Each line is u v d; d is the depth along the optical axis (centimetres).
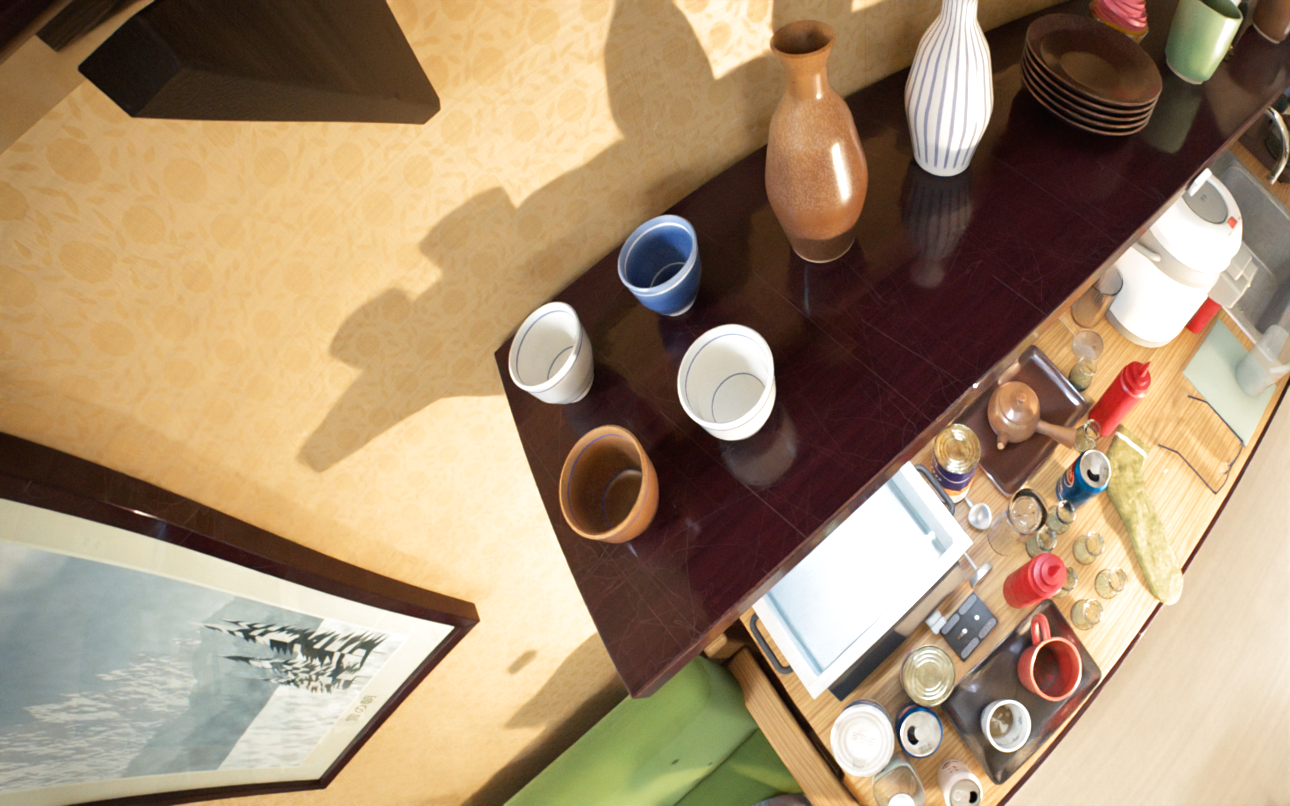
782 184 25.3
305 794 28.6
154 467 9.1
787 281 30.6
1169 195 35.5
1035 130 37.0
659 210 33.1
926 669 65.9
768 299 30.1
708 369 25.8
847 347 29.0
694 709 80.2
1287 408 194.3
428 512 30.9
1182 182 36.2
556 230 27.6
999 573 81.5
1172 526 85.2
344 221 15.4
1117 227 33.6
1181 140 38.4
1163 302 85.8
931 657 66.5
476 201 21.9
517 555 43.6
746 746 107.5
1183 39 39.1
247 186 9.8
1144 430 92.0
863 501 27.5
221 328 11.0
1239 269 74.5
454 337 25.5
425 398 25.8
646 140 28.5
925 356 29.0
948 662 66.3
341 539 23.9
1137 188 35.4
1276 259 128.7
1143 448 89.7
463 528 35.3
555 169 24.9
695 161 32.6
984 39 27.0
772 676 125.2
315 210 13.6
